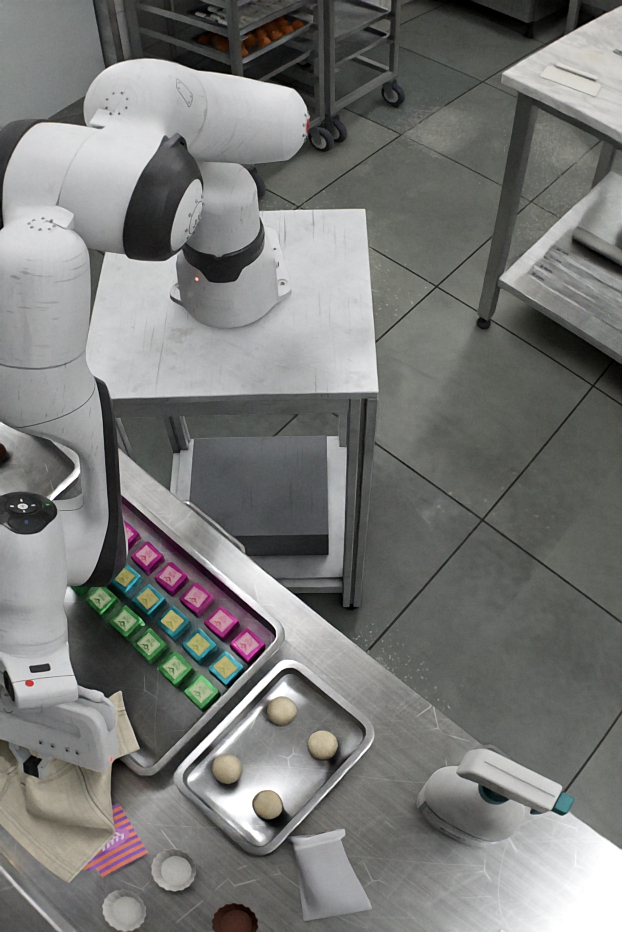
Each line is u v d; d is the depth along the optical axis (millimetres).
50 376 679
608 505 2002
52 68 2288
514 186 1820
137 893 805
